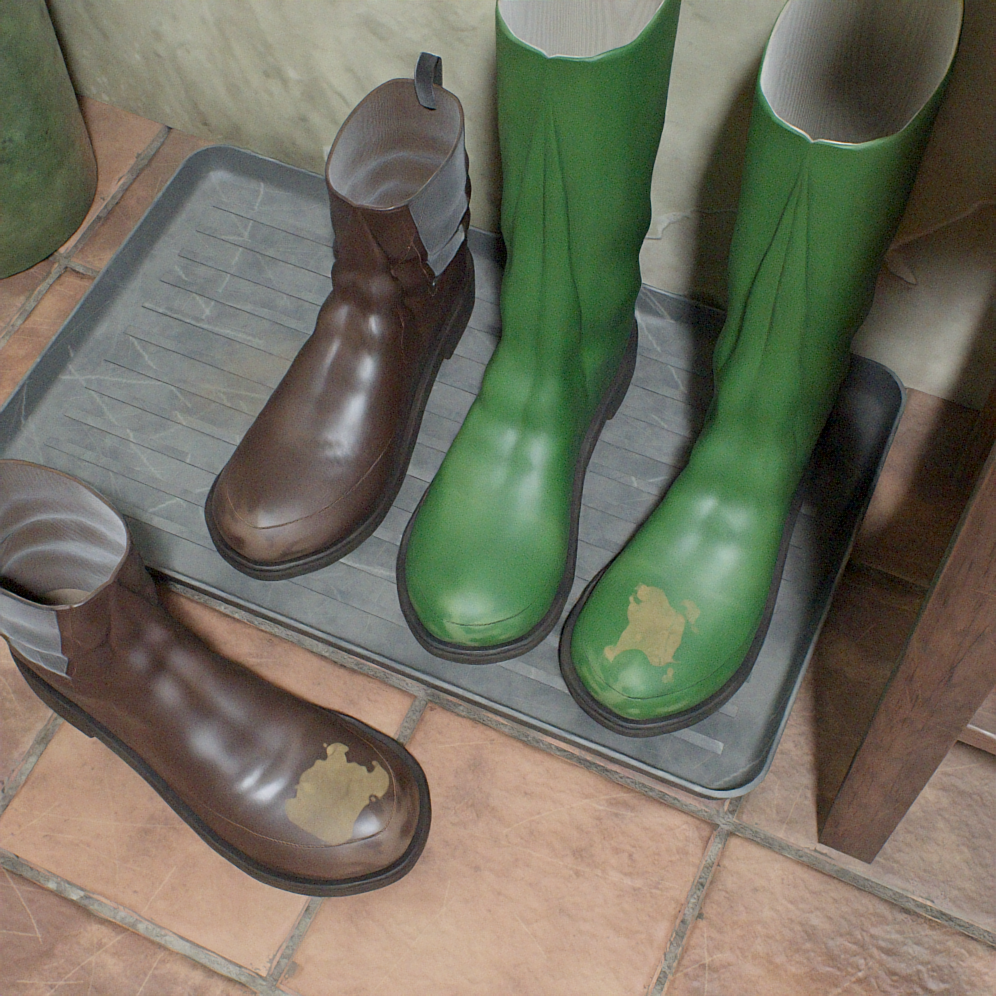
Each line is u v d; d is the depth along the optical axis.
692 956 0.880
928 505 1.034
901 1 0.783
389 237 0.949
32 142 1.067
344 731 0.905
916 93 0.814
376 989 0.873
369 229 0.942
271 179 1.173
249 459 0.990
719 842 0.919
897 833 0.917
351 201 0.931
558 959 0.880
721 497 0.932
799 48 0.798
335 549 0.990
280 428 0.994
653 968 0.878
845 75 0.833
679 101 0.960
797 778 0.936
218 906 0.898
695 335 1.101
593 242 0.870
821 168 0.731
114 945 0.887
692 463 0.933
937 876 0.904
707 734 0.946
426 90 0.968
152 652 0.848
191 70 1.148
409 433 1.036
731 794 0.901
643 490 1.035
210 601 1.005
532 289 0.894
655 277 1.107
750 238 0.801
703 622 0.927
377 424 0.995
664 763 0.936
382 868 0.881
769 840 0.919
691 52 0.923
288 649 0.983
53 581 0.953
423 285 0.994
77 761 0.945
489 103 1.036
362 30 1.032
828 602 0.965
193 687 0.869
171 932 0.893
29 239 1.120
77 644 0.828
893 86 0.825
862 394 1.073
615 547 1.012
